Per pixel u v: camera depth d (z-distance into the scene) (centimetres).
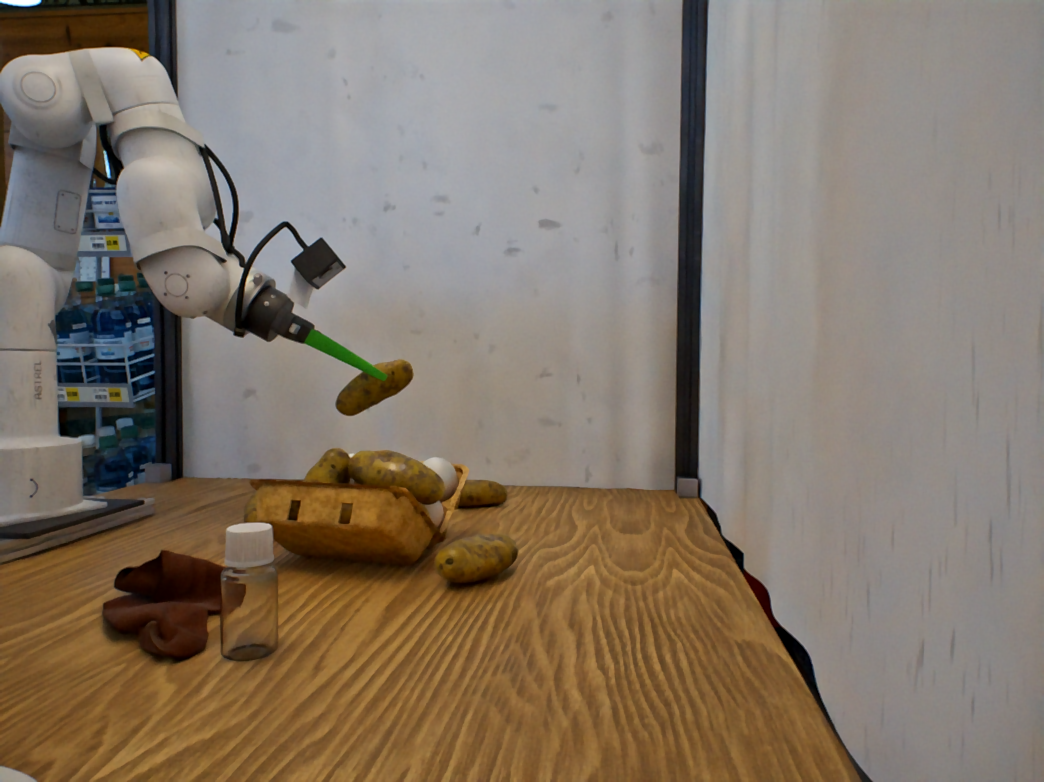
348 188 120.7
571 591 64.5
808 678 256.6
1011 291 24.6
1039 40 22.7
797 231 54.3
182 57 122.9
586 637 53.8
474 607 60.2
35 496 79.3
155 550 77.7
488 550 66.6
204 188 86.4
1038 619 21.9
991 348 26.0
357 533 67.2
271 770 36.3
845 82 40.6
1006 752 24.8
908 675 32.7
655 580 67.9
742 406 78.8
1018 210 24.2
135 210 80.5
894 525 34.0
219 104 122.8
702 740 39.4
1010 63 25.0
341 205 120.7
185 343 125.0
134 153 83.9
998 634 25.4
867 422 36.6
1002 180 25.4
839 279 41.0
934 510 30.5
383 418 121.5
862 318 37.3
